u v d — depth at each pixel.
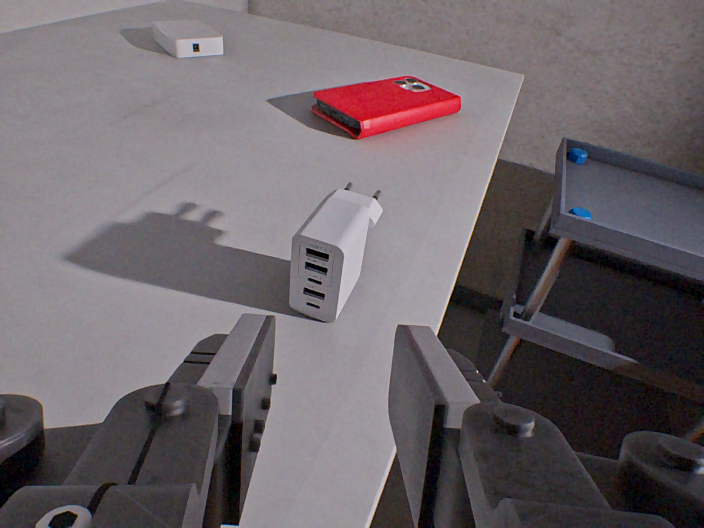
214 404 0.054
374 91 0.492
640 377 0.839
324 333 0.242
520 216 1.262
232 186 0.346
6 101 0.422
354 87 0.495
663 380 0.822
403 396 0.084
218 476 0.055
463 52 1.079
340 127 0.448
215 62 0.575
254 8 1.217
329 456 0.189
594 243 0.728
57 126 0.393
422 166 0.409
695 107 0.955
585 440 1.024
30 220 0.287
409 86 0.525
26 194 0.309
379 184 0.374
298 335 0.239
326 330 0.244
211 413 0.052
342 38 0.744
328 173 0.379
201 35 0.586
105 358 0.214
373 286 0.275
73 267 0.259
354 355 0.233
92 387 0.201
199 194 0.332
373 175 0.385
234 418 0.061
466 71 0.673
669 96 0.964
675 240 0.755
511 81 0.660
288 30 0.747
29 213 0.293
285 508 0.171
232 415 0.061
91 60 0.535
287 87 0.530
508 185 1.225
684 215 0.830
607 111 1.029
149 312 0.239
